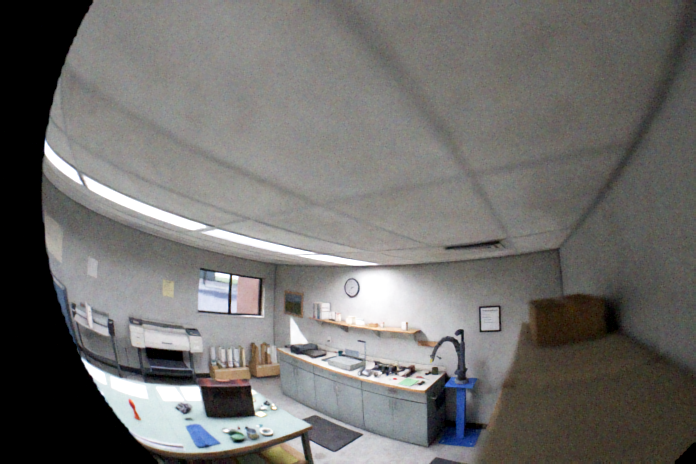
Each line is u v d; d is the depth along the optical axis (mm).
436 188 838
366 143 570
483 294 2953
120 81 227
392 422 2188
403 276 3507
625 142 538
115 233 1797
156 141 455
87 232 1239
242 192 842
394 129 522
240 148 551
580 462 138
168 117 383
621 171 678
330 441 1875
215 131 468
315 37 295
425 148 598
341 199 925
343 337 3568
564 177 763
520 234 1678
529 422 295
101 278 1340
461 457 1658
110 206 1122
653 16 197
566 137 540
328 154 610
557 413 299
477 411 2377
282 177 728
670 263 384
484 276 3028
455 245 1958
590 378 400
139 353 1431
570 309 790
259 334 3928
